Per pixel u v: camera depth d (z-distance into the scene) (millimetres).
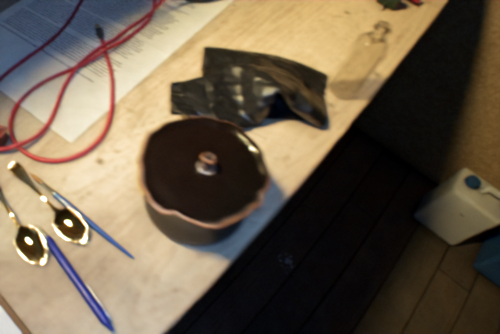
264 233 1332
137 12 618
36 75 542
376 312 1160
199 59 554
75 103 511
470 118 1165
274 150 464
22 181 442
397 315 1150
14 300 371
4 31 600
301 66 529
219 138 385
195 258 392
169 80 532
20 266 391
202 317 1180
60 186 443
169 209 344
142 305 367
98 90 523
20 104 512
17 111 507
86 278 383
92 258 395
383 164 1477
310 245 1300
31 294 375
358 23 604
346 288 1209
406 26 601
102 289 377
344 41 578
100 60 555
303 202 1394
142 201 430
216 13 615
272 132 479
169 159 372
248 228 409
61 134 483
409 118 1348
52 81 534
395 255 1264
